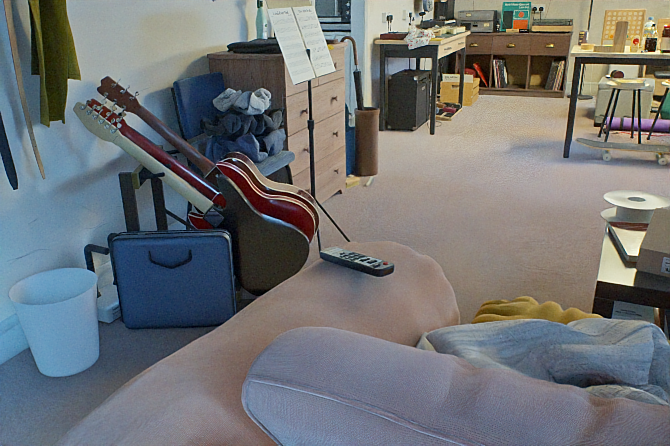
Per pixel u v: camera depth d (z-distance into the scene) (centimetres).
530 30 711.4
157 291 221.1
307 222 242.9
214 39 304.6
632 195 203.8
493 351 99.8
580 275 264.5
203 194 245.1
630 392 82.0
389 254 129.9
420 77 536.0
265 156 273.8
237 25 322.5
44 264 222.4
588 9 681.6
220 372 80.2
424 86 548.8
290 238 232.5
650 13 660.5
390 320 108.2
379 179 404.9
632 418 50.4
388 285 118.2
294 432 56.5
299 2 257.5
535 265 275.0
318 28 268.5
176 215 266.1
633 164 427.5
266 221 229.6
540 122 566.3
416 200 363.1
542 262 277.9
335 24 517.8
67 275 211.9
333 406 53.7
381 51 518.0
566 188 379.2
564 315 119.0
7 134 201.4
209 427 71.1
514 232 312.7
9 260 208.1
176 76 280.1
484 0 719.3
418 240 305.0
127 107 240.3
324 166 344.0
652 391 87.2
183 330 227.4
